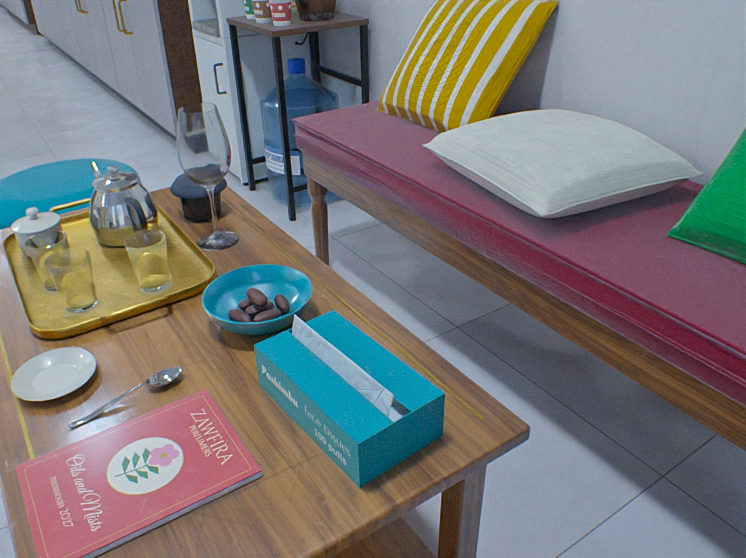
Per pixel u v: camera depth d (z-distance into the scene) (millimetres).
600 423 1297
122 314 829
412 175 1289
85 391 738
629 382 1404
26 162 2714
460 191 1215
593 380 1413
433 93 1480
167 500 590
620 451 1230
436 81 1479
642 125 1316
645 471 1184
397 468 631
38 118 3291
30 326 826
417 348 798
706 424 874
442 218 1220
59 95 3690
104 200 1007
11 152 2835
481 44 1418
